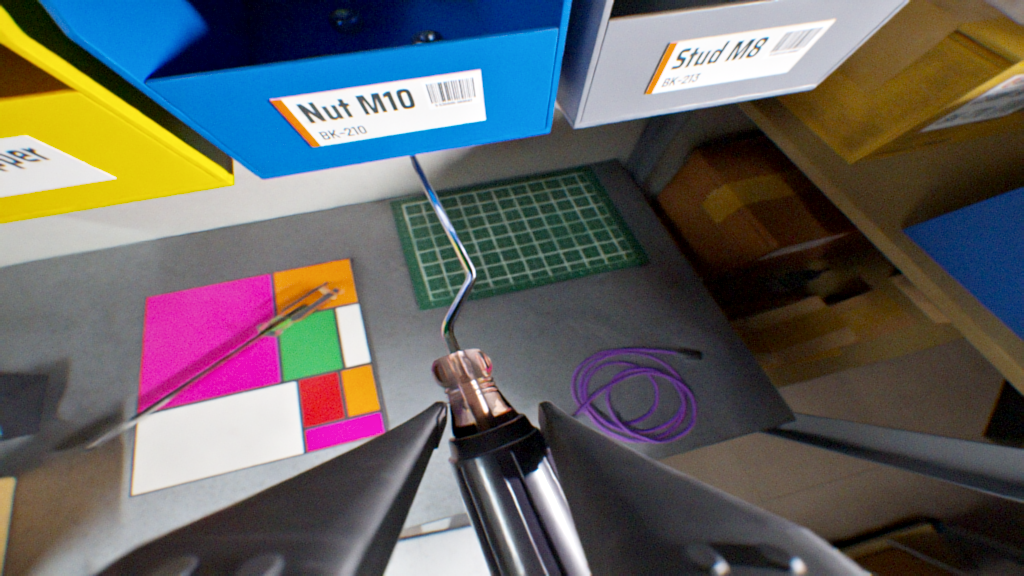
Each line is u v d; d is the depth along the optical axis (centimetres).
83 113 10.5
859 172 30.0
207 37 14.7
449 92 12.8
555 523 8.7
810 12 13.2
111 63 9.4
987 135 31.7
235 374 36.3
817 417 37.4
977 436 113.5
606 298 40.8
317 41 19.0
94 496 31.8
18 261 43.0
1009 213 21.7
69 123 10.7
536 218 45.3
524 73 12.9
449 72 12.1
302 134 13.2
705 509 5.4
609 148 49.0
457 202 46.4
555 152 46.9
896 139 27.1
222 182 14.8
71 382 36.2
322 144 13.9
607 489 6.0
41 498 31.7
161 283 41.3
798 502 105.0
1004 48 20.5
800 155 31.1
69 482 32.3
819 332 51.2
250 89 11.0
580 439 8.4
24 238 39.2
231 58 16.1
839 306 64.4
